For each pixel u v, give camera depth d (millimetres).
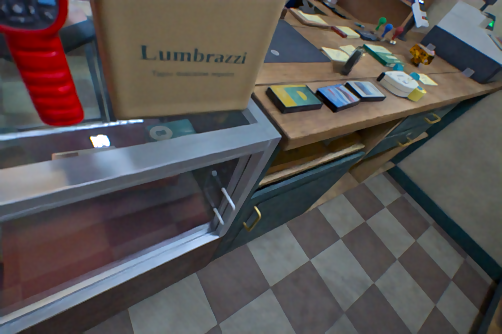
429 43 1295
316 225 1488
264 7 276
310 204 1245
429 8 1598
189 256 741
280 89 468
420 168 1891
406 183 1995
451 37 1217
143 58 258
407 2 1567
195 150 330
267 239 1317
